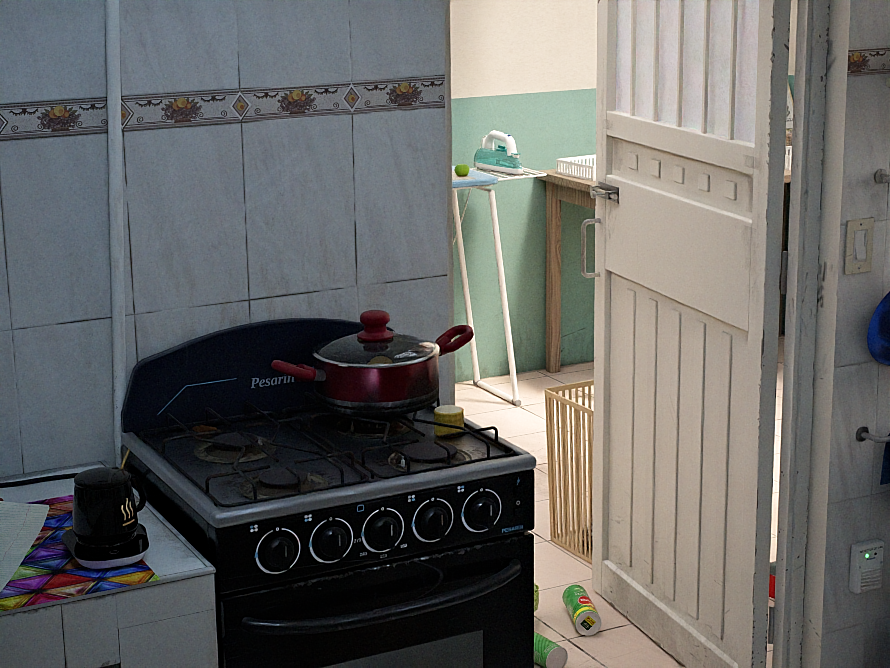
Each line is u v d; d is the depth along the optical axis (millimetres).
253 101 2742
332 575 2440
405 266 2939
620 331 4209
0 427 2662
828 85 3360
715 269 3684
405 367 2657
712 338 3764
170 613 2283
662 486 4074
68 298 2668
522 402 6201
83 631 2229
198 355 2727
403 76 2858
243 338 2758
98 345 2709
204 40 2681
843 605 3617
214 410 2762
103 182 2654
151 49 2644
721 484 3780
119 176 2638
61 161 2616
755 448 3597
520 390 6354
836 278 3413
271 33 2731
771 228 3469
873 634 3679
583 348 6714
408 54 2854
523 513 2571
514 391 6145
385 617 2432
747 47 3513
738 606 3775
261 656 2410
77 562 2323
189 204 2729
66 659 2226
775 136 3422
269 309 2836
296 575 2408
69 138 2614
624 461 4249
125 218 2684
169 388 2716
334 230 2860
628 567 4304
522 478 2556
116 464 2750
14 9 2532
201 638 2313
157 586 2265
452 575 2534
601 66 4119
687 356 3885
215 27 2685
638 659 4084
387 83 2847
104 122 2634
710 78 3672
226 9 2687
